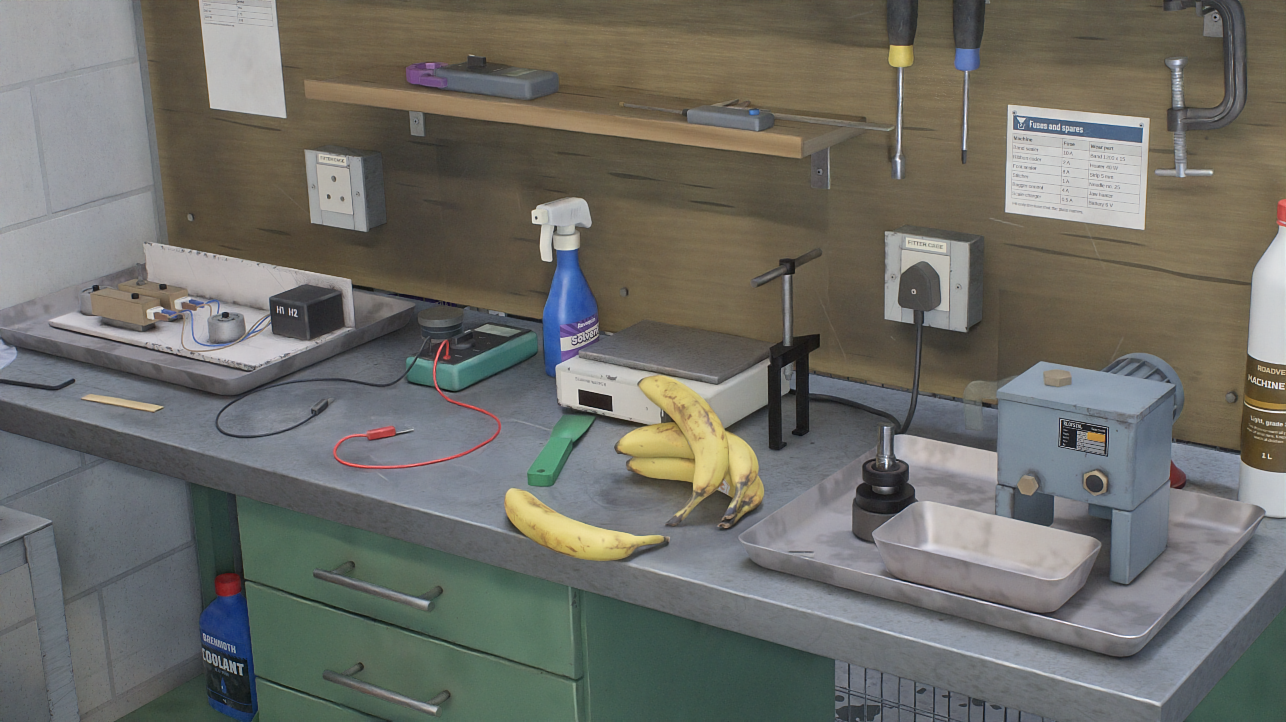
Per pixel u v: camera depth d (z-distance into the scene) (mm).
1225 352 2167
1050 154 2215
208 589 3292
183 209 3055
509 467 2300
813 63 2355
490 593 2215
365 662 2367
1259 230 2107
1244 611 1900
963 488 2192
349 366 2651
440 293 2801
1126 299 2215
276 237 2957
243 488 2355
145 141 3160
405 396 2536
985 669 1833
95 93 3066
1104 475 1926
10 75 2936
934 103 2280
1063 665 1811
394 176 2787
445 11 2651
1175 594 1933
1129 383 1976
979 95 2246
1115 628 1871
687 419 2150
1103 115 2167
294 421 2465
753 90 2413
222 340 2714
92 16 3039
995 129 2246
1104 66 2153
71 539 3167
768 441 2348
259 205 2958
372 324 2723
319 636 2401
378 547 2297
